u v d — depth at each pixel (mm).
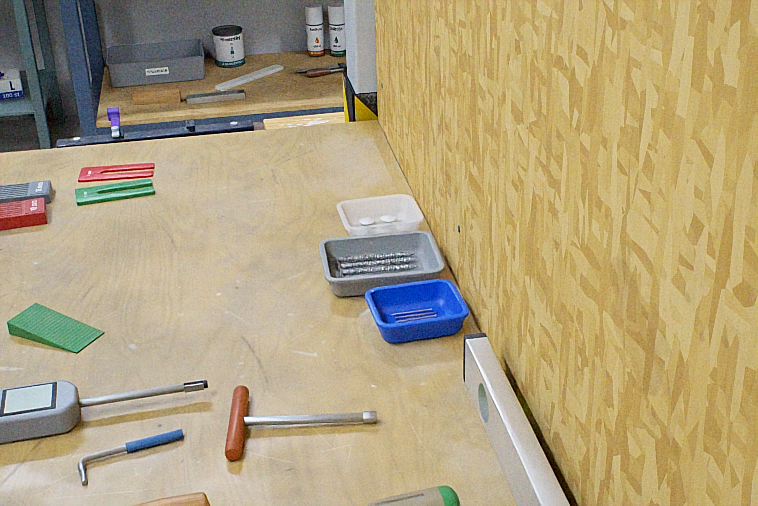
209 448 949
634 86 639
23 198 1399
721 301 555
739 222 527
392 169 1476
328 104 3691
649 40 610
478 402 975
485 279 1063
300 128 1621
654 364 654
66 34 3427
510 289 972
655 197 625
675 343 619
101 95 3817
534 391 929
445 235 1233
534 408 935
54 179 1478
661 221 620
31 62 3582
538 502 806
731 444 562
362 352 1077
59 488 909
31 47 3560
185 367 1063
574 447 832
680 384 619
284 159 1518
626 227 675
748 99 506
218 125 2270
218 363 1067
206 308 1162
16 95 3766
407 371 1046
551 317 855
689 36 560
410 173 1416
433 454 933
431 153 1263
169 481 912
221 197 1411
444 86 1154
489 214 1019
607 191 701
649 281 648
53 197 1426
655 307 643
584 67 720
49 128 4096
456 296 1114
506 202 953
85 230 1337
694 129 565
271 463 929
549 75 795
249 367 1060
